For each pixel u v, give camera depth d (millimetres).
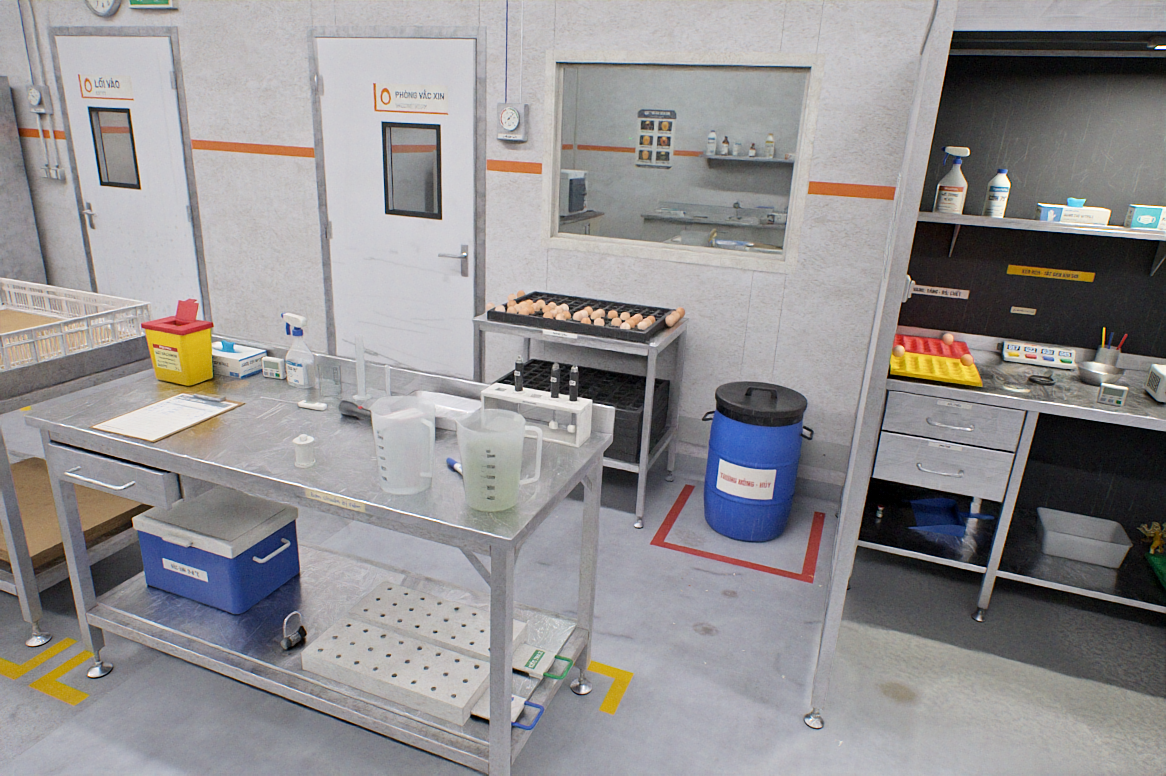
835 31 3083
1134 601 2624
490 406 2138
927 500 3226
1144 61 2671
